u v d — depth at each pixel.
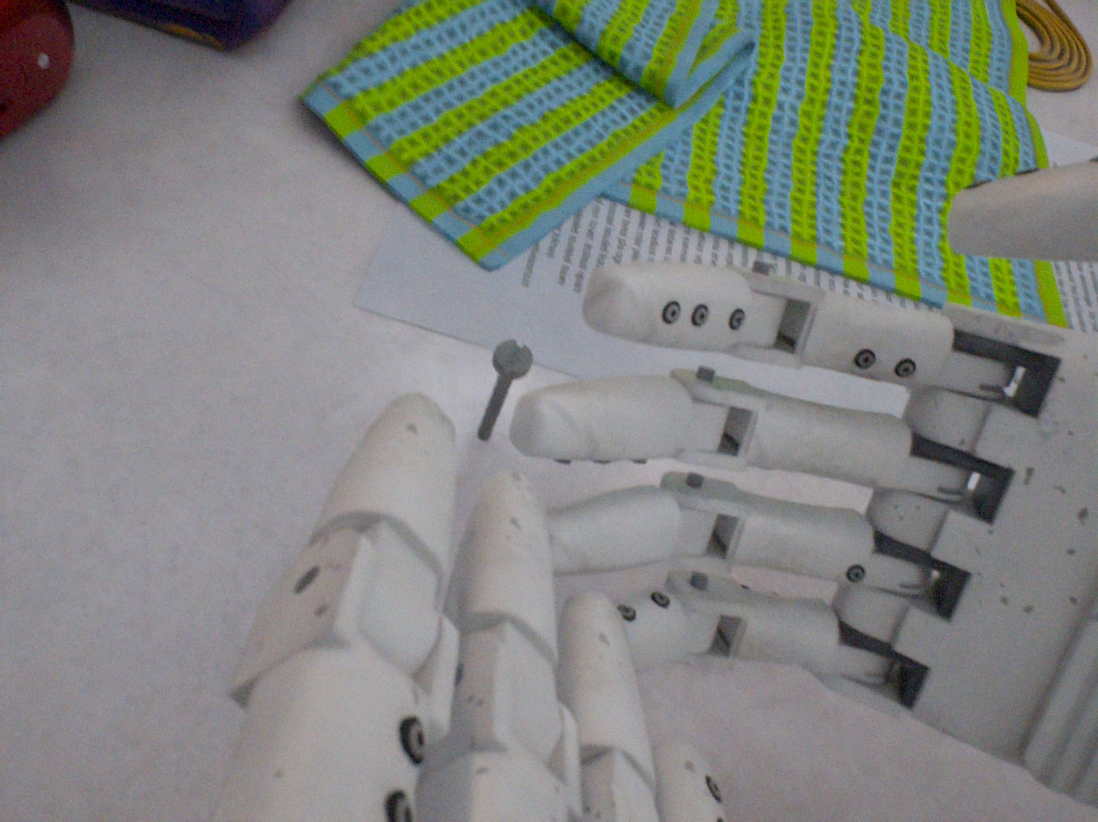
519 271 0.250
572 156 0.276
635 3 0.316
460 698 0.082
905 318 0.144
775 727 0.194
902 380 0.148
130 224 0.224
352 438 0.207
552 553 0.128
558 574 0.131
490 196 0.259
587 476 0.218
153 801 0.157
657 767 0.115
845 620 0.164
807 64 0.322
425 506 0.087
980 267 0.302
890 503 0.157
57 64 0.228
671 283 0.122
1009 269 0.305
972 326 0.146
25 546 0.175
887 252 0.294
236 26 0.261
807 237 0.287
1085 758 0.143
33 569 0.173
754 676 0.199
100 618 0.171
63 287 0.209
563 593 0.199
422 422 0.099
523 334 0.237
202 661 0.171
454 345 0.230
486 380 0.226
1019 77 0.381
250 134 0.253
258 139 0.252
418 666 0.073
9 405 0.190
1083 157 0.366
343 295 0.229
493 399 0.197
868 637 0.162
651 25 0.310
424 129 0.265
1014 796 0.200
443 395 0.220
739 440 0.147
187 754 0.162
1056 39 0.414
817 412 0.149
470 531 0.108
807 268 0.283
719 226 0.279
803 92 0.318
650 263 0.124
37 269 0.210
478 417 0.219
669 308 0.122
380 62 0.268
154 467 0.190
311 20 0.288
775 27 0.331
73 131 0.237
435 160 0.261
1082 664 0.140
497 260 0.246
